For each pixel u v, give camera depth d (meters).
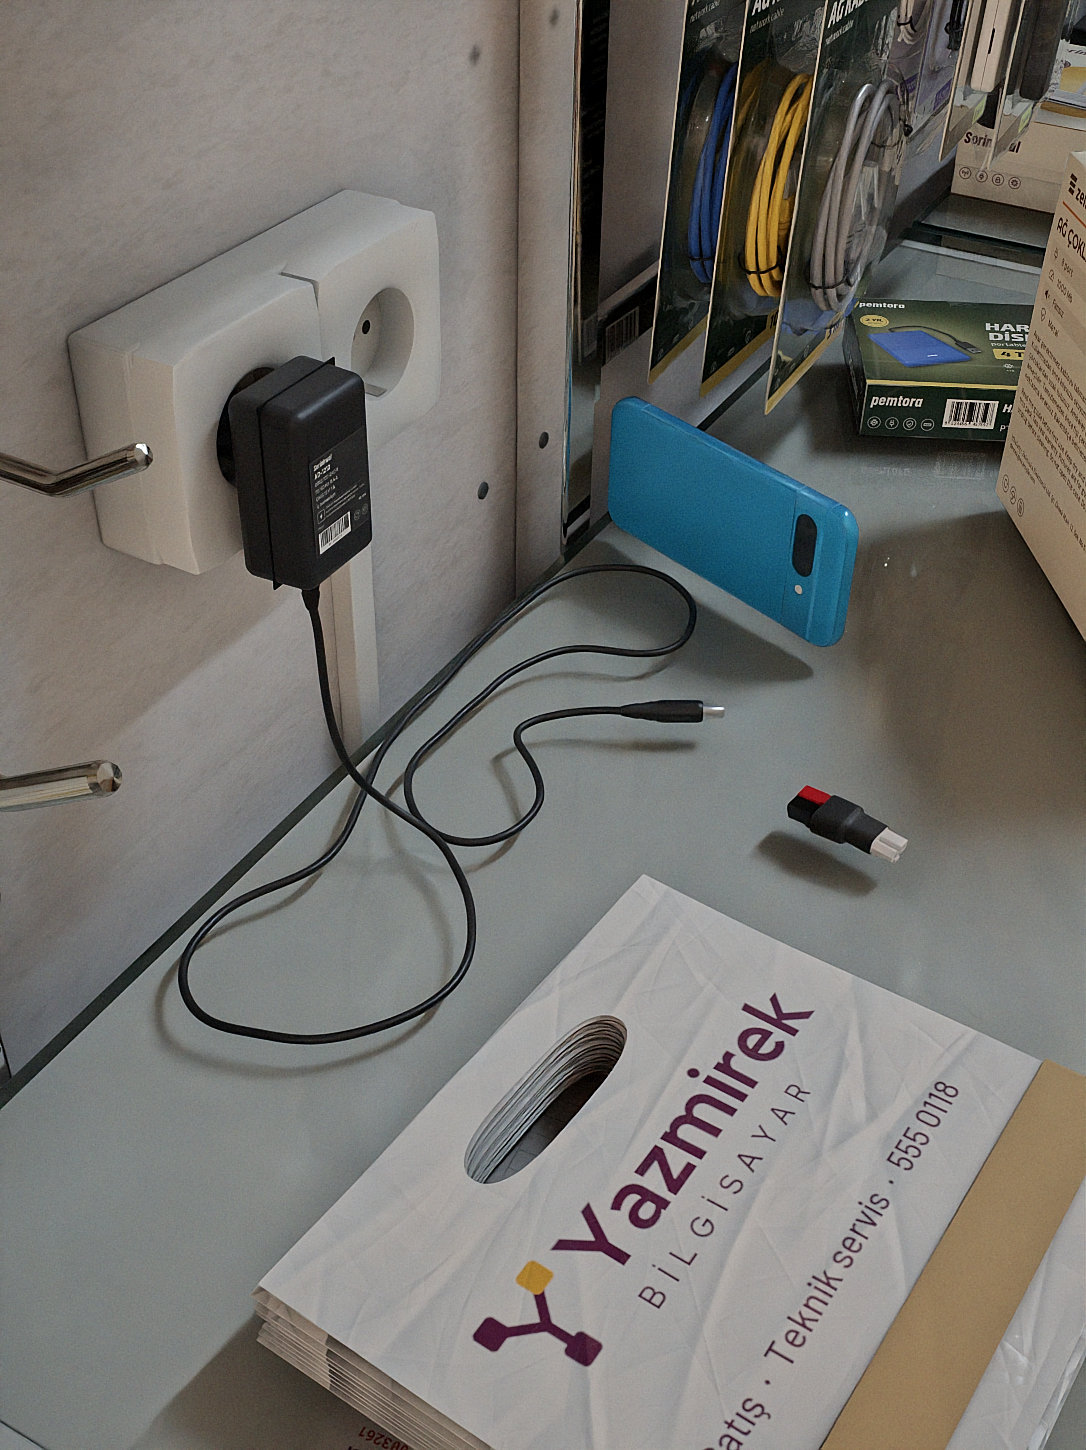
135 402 0.515
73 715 0.579
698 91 0.778
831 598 0.730
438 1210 0.475
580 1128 0.499
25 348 0.503
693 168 0.805
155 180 0.530
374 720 0.754
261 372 0.558
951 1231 0.470
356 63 0.604
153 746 0.628
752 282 0.819
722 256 0.796
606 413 0.902
